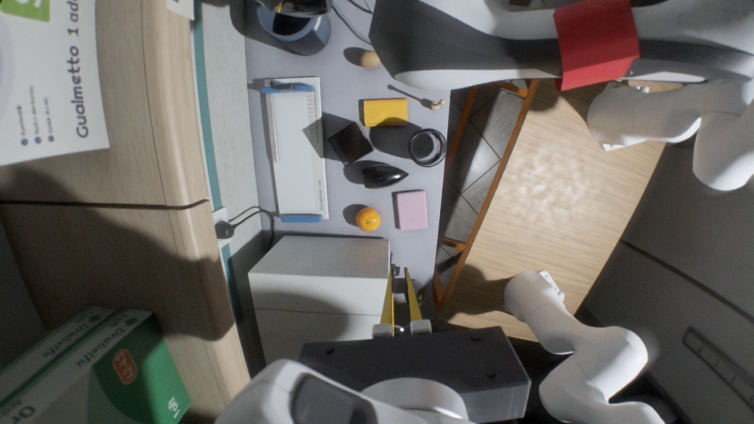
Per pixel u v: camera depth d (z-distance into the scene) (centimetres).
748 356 64.1
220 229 51.1
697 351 87.6
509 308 79.7
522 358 200.9
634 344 43.7
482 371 13.5
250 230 67.9
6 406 8.6
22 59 8.3
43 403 9.5
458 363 14.3
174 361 20.0
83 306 18.5
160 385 18.2
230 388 20.8
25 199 15.5
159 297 17.8
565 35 12.5
